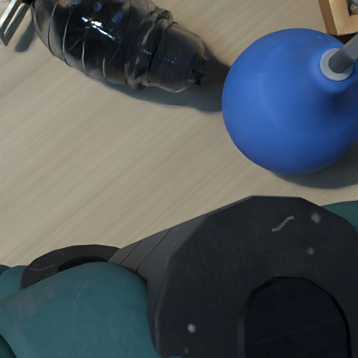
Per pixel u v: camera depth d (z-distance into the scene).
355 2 0.282
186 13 0.314
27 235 0.291
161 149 0.303
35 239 0.291
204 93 0.309
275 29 0.318
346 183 0.311
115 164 0.300
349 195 0.310
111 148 0.301
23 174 0.294
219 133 0.307
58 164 0.297
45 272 0.085
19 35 0.304
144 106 0.305
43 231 0.292
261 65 0.263
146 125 0.304
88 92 0.303
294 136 0.260
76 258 0.087
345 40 0.321
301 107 0.252
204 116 0.308
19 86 0.300
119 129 0.302
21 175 0.294
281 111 0.257
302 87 0.245
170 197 0.300
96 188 0.297
